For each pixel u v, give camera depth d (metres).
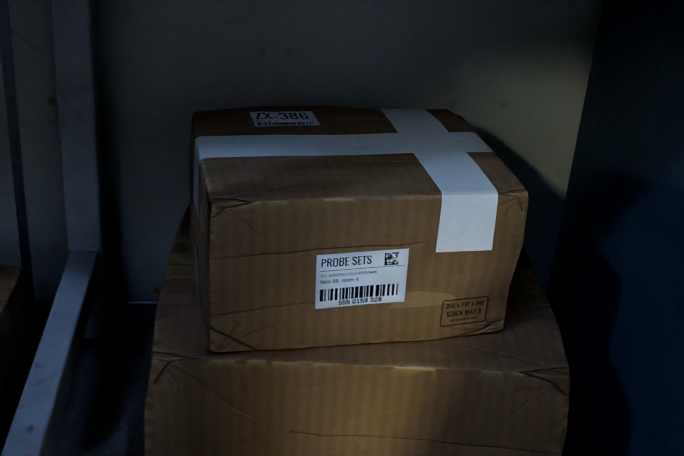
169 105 1.096
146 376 1.119
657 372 0.857
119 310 1.212
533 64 1.117
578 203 1.062
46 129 1.095
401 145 0.820
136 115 1.098
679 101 0.825
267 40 1.073
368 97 1.116
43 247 1.163
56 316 0.969
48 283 1.186
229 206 0.699
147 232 1.168
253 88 1.097
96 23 1.045
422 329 0.788
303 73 1.094
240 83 1.093
